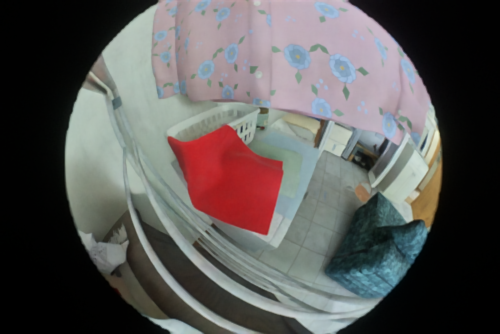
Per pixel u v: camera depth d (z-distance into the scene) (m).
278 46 0.082
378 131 0.090
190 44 0.101
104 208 0.110
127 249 0.080
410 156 0.409
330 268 0.447
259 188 0.232
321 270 0.506
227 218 0.204
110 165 0.135
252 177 0.235
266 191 0.228
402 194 0.596
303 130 0.852
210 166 0.233
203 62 0.131
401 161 0.593
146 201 0.272
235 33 0.084
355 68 0.058
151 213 0.297
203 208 0.230
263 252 0.671
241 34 0.081
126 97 0.121
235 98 0.163
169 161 0.322
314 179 1.204
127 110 0.140
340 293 0.272
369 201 0.647
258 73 0.109
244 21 0.062
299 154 0.327
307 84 0.112
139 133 0.198
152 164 0.267
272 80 0.115
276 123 0.875
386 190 0.817
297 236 0.755
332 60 0.073
